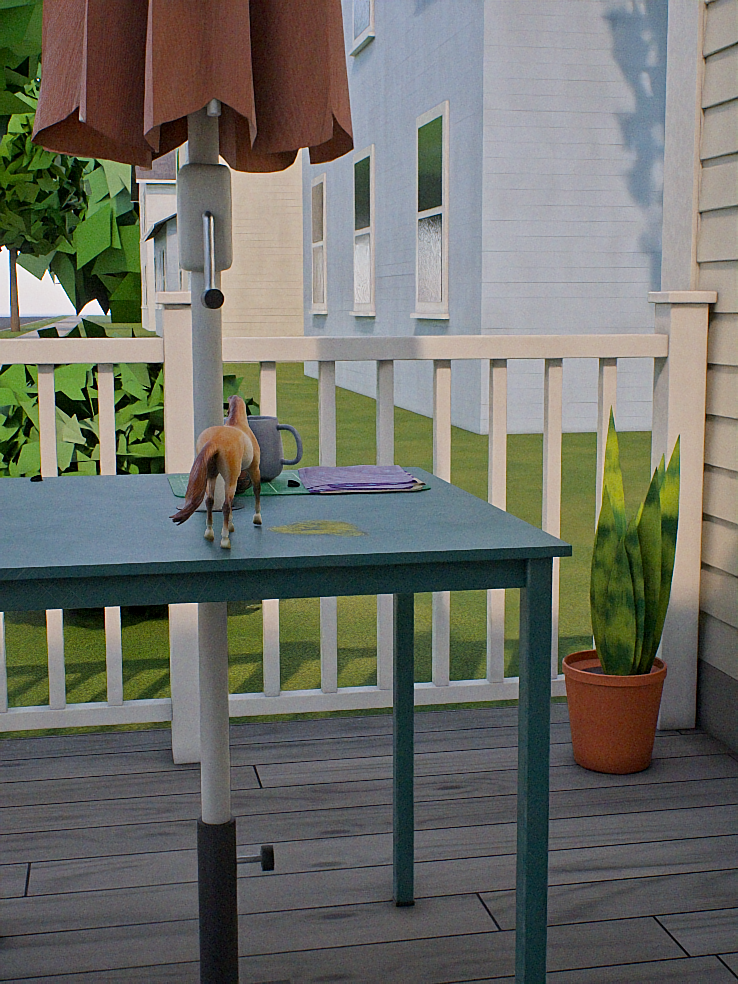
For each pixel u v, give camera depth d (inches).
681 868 91.56
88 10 58.41
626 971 77.45
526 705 57.74
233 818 69.79
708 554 119.55
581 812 101.69
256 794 105.59
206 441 55.77
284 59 60.48
